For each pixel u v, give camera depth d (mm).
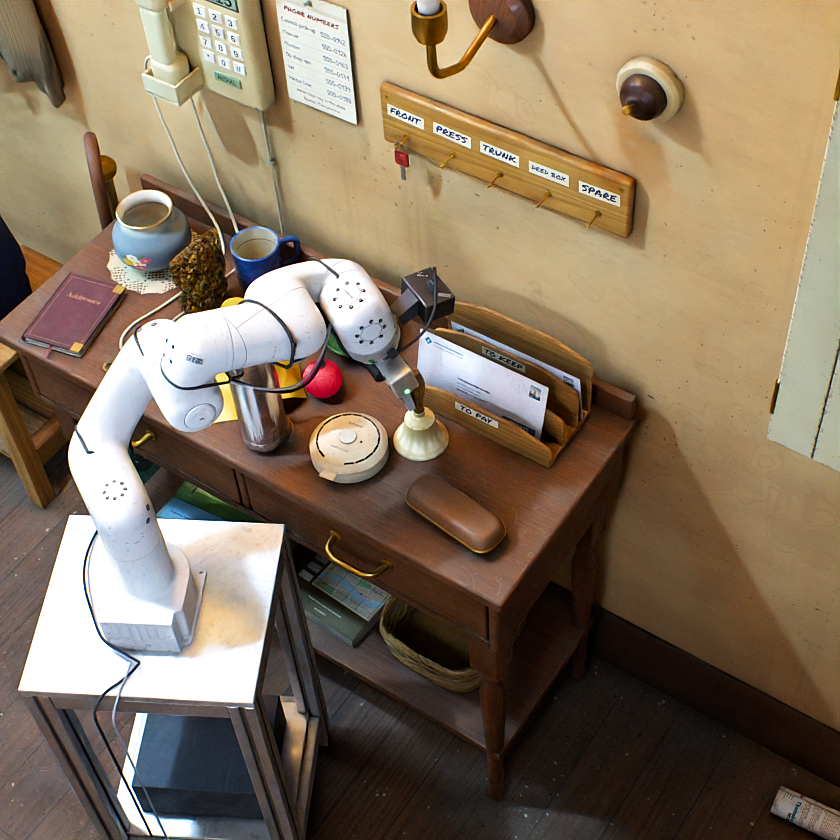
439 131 2027
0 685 2842
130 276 2432
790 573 2291
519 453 2152
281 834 2390
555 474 2127
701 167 1814
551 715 2739
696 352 2059
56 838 2636
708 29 1663
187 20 2149
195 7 2112
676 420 2192
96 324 2346
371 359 1930
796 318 1575
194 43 2177
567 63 1825
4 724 2788
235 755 2448
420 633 2628
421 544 2062
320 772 2690
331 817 2634
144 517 1928
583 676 2787
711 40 1671
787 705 2562
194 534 2210
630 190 1892
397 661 2602
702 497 2288
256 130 2309
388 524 2086
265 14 2101
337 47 2048
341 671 2822
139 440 2323
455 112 1992
